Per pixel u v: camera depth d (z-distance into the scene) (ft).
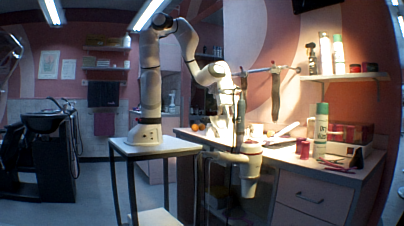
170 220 3.912
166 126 8.656
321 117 2.136
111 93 10.868
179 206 5.306
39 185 5.170
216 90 12.778
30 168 7.380
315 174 1.821
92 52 10.594
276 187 2.396
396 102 1.933
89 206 5.794
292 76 3.953
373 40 2.237
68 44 9.887
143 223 3.696
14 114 8.423
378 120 2.257
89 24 10.366
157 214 4.135
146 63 3.683
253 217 4.514
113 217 5.395
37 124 5.056
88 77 10.576
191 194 5.459
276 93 3.725
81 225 4.562
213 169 5.745
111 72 11.174
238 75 5.131
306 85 3.643
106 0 9.688
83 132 10.514
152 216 4.026
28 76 8.823
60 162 5.592
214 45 14.143
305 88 3.667
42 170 5.265
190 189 5.440
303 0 3.391
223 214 4.712
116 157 11.416
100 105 10.604
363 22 2.350
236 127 2.847
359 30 2.461
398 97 1.895
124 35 11.387
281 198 2.302
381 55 2.136
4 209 3.719
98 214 5.402
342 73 2.635
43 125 5.176
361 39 2.457
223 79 3.789
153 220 3.859
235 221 4.390
